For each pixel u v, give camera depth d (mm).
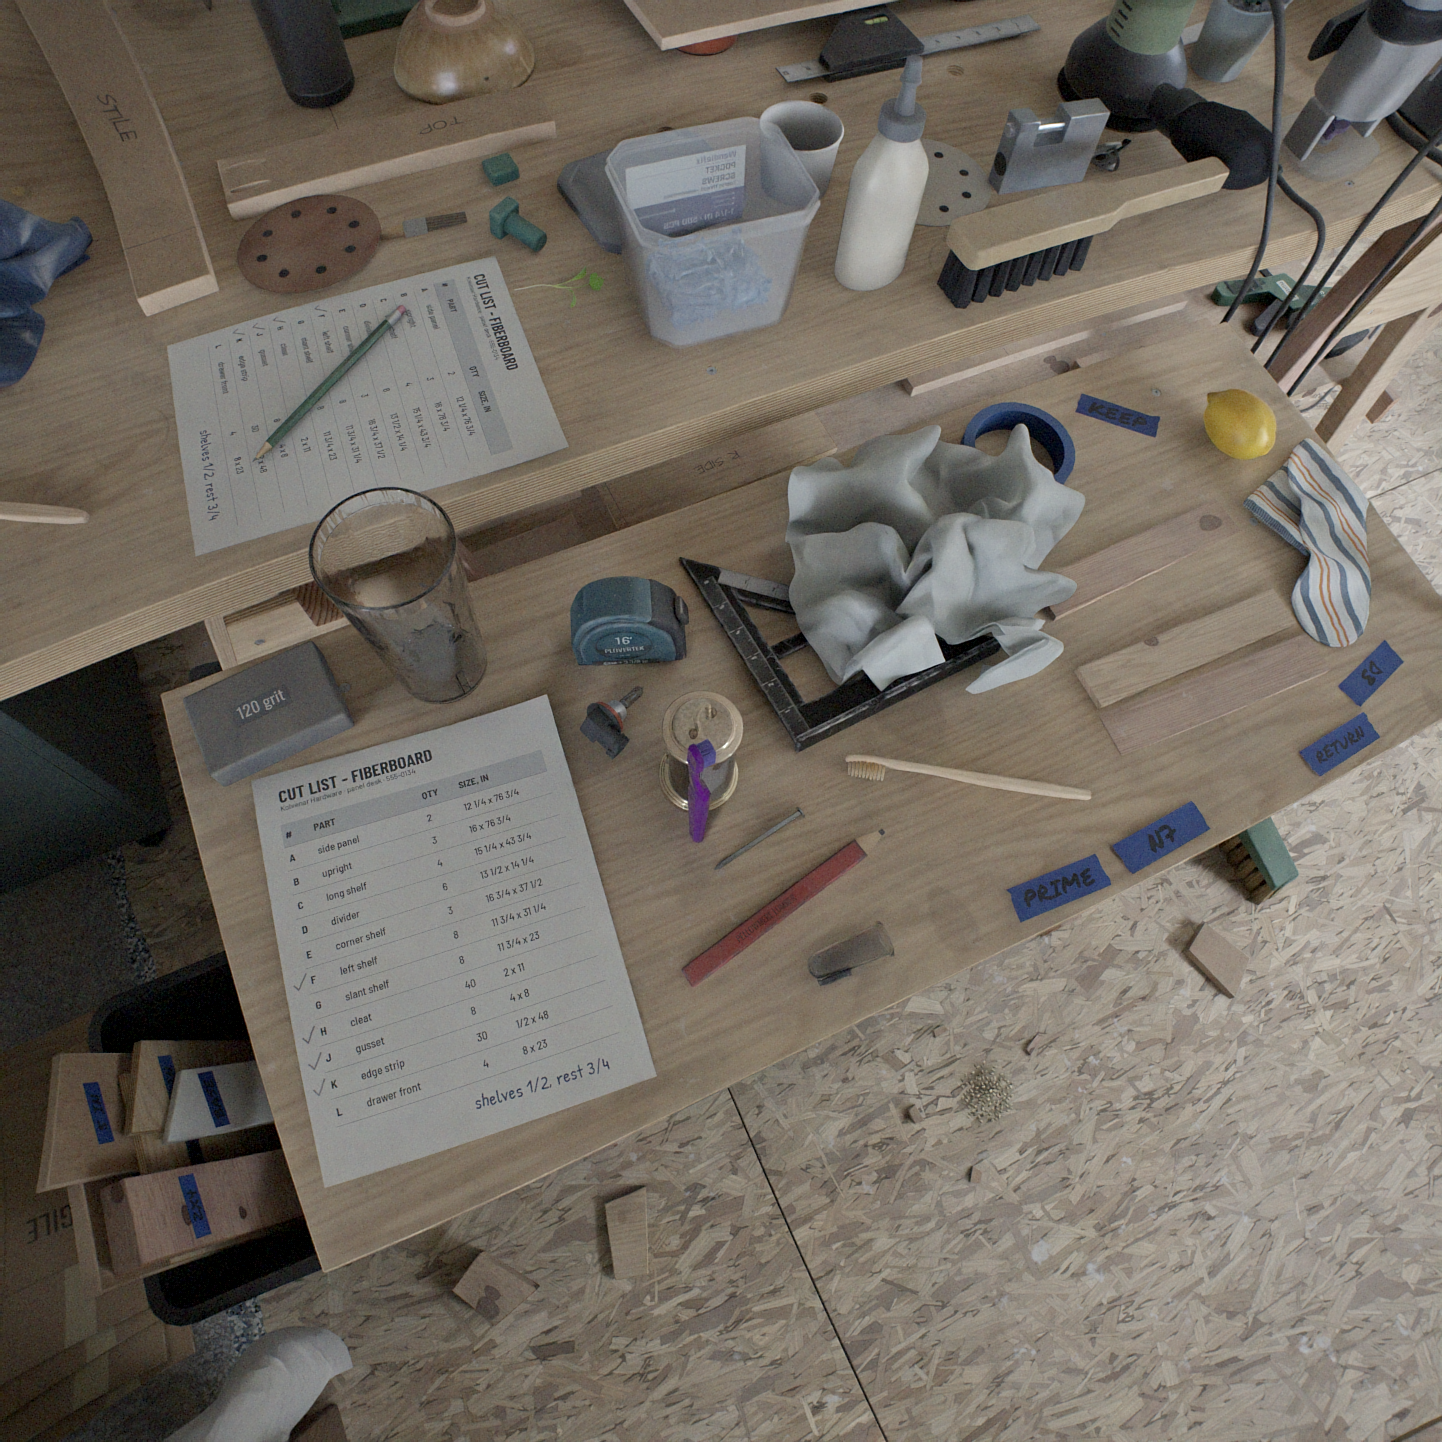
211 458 696
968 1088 1373
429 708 694
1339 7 982
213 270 771
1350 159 902
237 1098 1152
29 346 731
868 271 768
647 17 870
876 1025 1400
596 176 816
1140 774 702
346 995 614
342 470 696
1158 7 817
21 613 642
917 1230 1298
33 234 730
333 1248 558
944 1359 1235
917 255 810
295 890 638
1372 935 1486
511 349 748
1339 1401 1237
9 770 1047
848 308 782
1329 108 854
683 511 771
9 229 723
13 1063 1297
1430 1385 1254
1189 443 824
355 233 780
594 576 743
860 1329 1247
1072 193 764
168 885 1424
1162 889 1500
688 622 682
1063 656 737
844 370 758
